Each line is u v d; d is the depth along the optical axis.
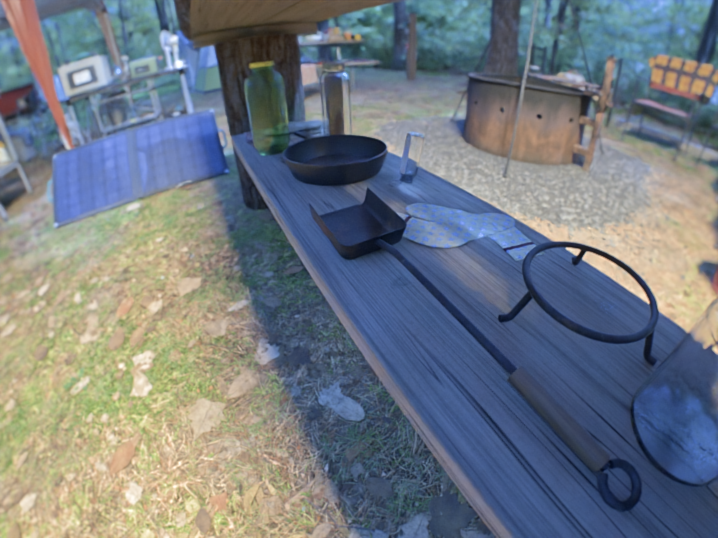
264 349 0.686
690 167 1.867
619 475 0.170
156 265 0.961
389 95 3.789
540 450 0.200
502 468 0.194
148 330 0.723
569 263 0.389
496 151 1.740
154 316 0.765
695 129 3.239
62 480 0.383
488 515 0.176
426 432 0.234
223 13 0.585
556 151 1.595
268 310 0.788
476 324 0.314
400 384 0.262
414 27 4.989
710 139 2.997
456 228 0.461
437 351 0.289
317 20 0.976
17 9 1.066
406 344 0.298
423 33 8.034
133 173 1.453
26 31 1.162
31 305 0.779
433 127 2.305
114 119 2.837
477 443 0.213
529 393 0.223
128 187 1.425
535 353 0.277
